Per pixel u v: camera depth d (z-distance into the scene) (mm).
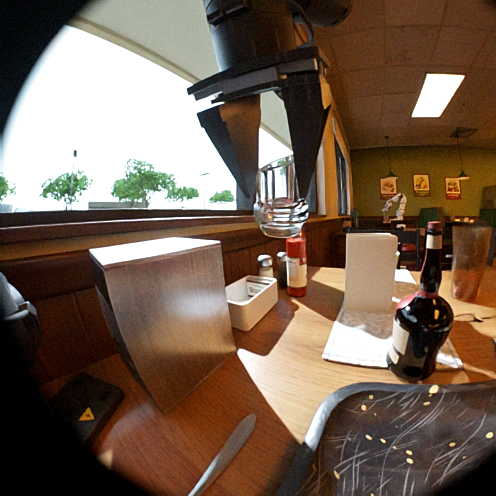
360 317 249
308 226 1011
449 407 65
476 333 141
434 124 2550
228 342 172
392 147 3958
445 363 116
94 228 153
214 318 157
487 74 920
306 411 102
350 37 1121
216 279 166
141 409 71
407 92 1858
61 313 95
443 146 3342
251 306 238
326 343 200
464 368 101
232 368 153
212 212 474
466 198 3201
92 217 189
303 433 80
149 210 301
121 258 85
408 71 1436
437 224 118
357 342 190
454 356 120
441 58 1048
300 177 131
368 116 2727
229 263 441
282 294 364
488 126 1944
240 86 85
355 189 4491
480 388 61
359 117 2800
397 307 145
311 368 157
